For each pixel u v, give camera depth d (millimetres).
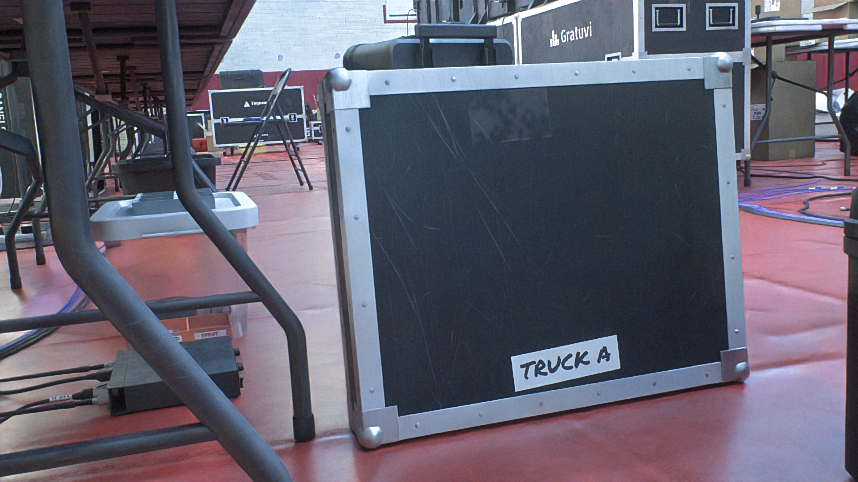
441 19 6081
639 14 3193
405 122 990
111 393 1191
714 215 1129
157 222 1430
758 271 1887
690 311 1124
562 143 1055
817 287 1699
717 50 3338
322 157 9135
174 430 556
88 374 1290
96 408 1211
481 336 1033
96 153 5835
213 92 11351
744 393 1116
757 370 1207
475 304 1028
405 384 1005
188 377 547
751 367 1222
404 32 23658
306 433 1036
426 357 1012
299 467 961
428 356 1013
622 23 3302
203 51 3051
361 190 976
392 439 1001
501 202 1033
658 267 1106
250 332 1604
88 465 1003
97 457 540
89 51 1900
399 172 991
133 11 1943
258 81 12047
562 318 1066
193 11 2001
